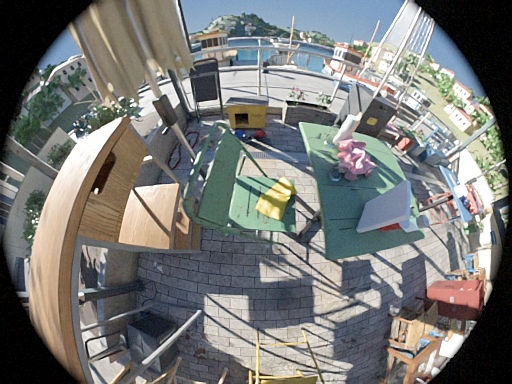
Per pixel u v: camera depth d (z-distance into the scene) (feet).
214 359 1.955
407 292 2.276
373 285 2.678
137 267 3.015
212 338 2.281
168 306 2.543
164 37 0.584
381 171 1.567
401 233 1.136
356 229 1.206
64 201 0.507
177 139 5.345
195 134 5.412
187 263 3.193
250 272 3.128
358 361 1.524
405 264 2.760
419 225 0.897
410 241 1.071
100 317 1.255
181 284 2.927
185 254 3.298
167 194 2.373
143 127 4.575
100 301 1.461
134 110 3.546
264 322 2.529
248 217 2.256
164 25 0.479
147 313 2.290
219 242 3.465
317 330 2.314
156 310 2.498
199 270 3.125
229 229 1.501
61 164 4.277
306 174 4.370
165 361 1.339
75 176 0.625
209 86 4.427
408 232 1.129
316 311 2.578
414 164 4.951
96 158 0.715
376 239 1.143
